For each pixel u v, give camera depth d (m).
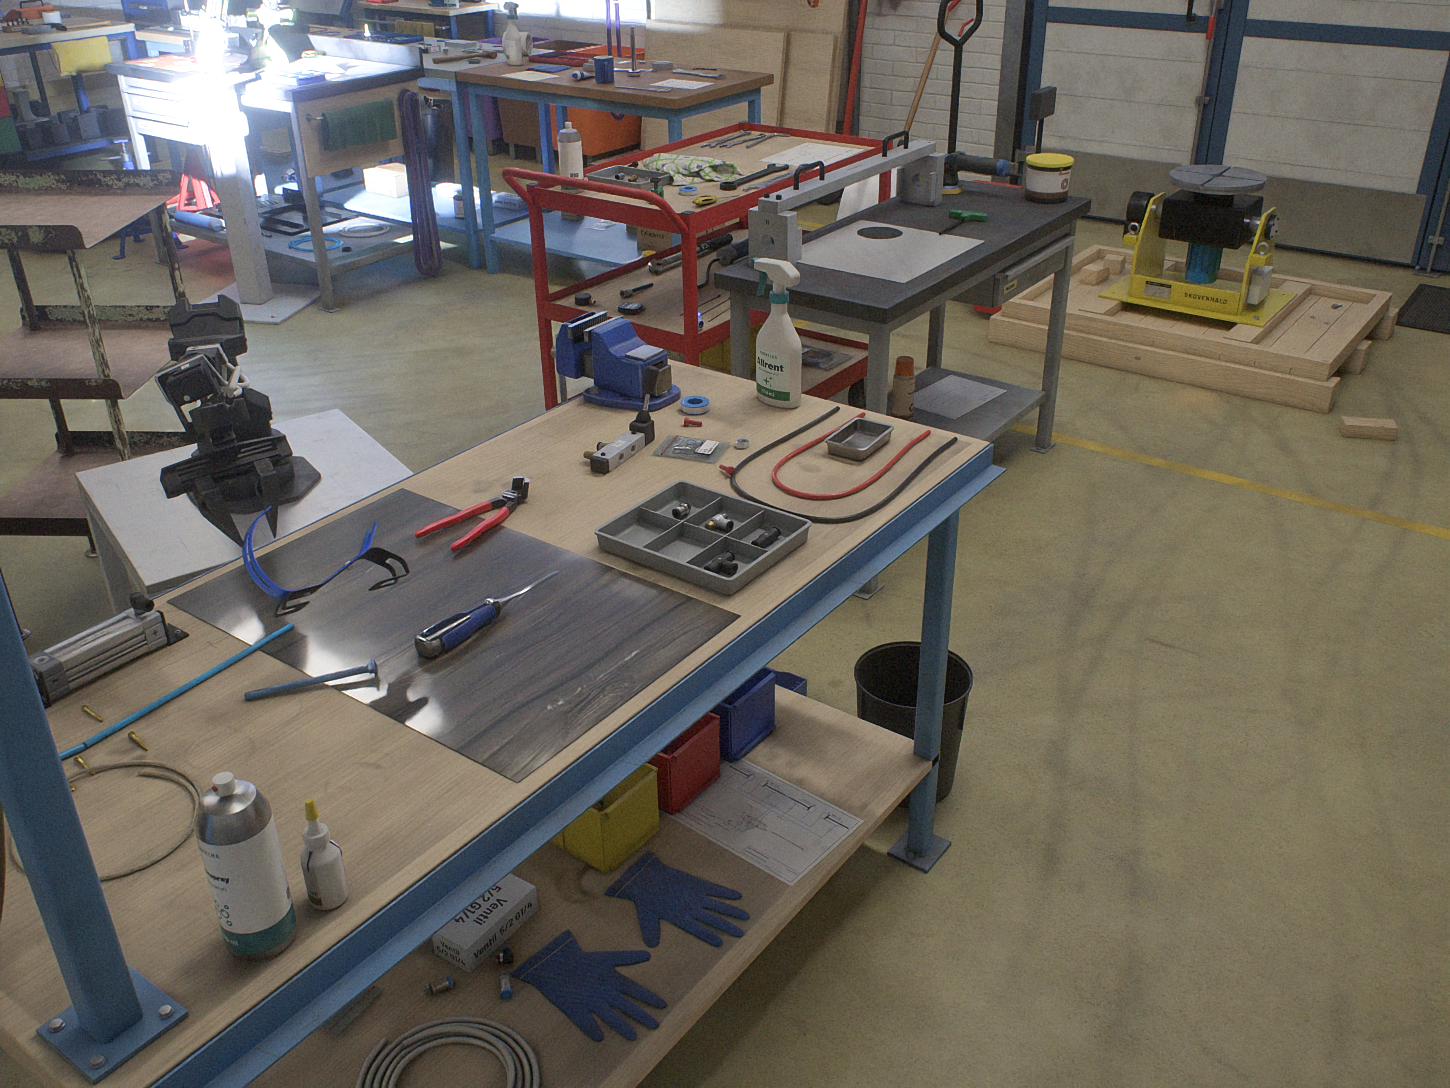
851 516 1.938
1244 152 6.031
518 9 8.270
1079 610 3.365
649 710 1.542
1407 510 3.819
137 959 1.207
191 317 1.864
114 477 2.258
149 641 1.643
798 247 3.281
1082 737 2.901
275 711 1.543
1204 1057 2.150
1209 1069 2.129
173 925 1.244
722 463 2.121
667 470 2.101
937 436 2.201
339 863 1.247
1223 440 4.265
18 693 0.961
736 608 1.730
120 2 10.392
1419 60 5.475
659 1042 1.897
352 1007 1.949
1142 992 2.271
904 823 2.662
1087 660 3.166
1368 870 2.524
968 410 4.006
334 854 1.239
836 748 2.491
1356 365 4.730
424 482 2.076
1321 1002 2.246
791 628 1.759
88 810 1.392
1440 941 2.363
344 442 2.372
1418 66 5.486
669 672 1.602
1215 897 2.467
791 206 3.255
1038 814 2.680
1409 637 3.233
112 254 6.330
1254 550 3.626
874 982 2.299
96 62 7.524
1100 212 6.541
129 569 2.047
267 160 7.244
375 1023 1.934
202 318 1.869
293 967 1.196
